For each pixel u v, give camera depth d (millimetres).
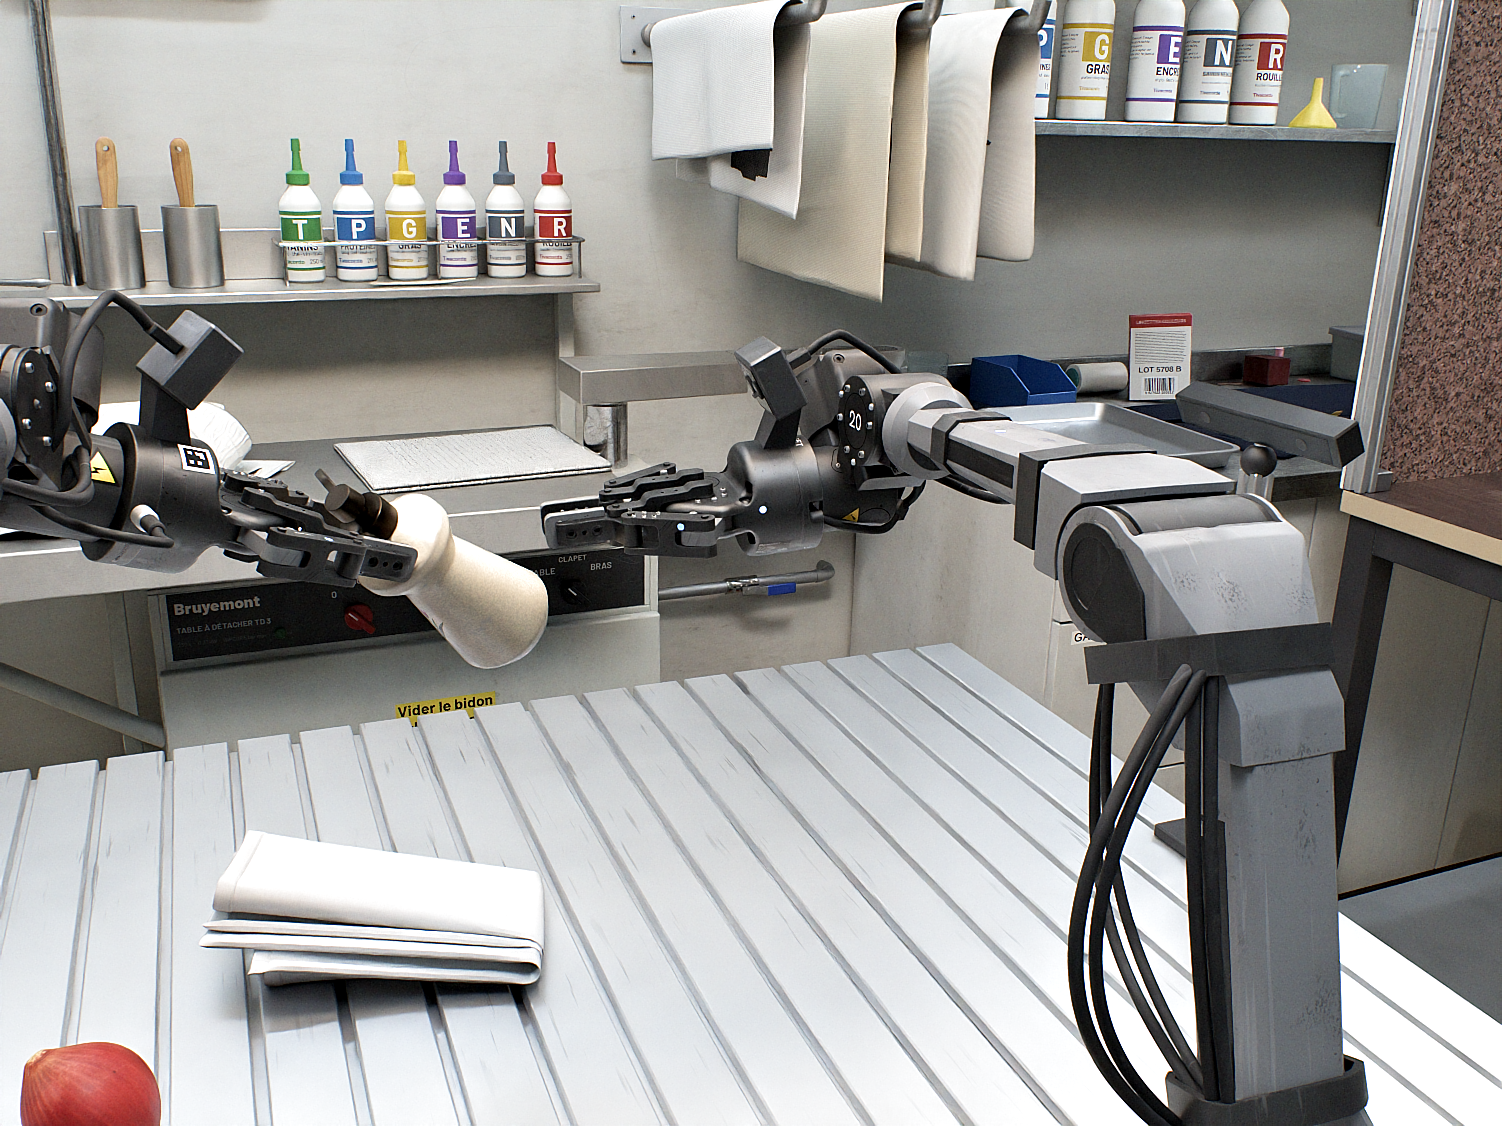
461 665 1732
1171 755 2032
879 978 978
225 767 1269
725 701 1438
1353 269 2712
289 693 1654
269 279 1892
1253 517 565
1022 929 1042
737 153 1818
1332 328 2665
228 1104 839
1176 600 526
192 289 1772
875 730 1378
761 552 856
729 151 1738
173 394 683
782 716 1405
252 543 708
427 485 1596
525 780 1258
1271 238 2607
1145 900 1085
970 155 1716
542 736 1374
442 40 1920
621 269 2122
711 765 1295
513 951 953
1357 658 1888
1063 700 1914
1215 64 2276
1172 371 2387
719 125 1757
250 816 1182
